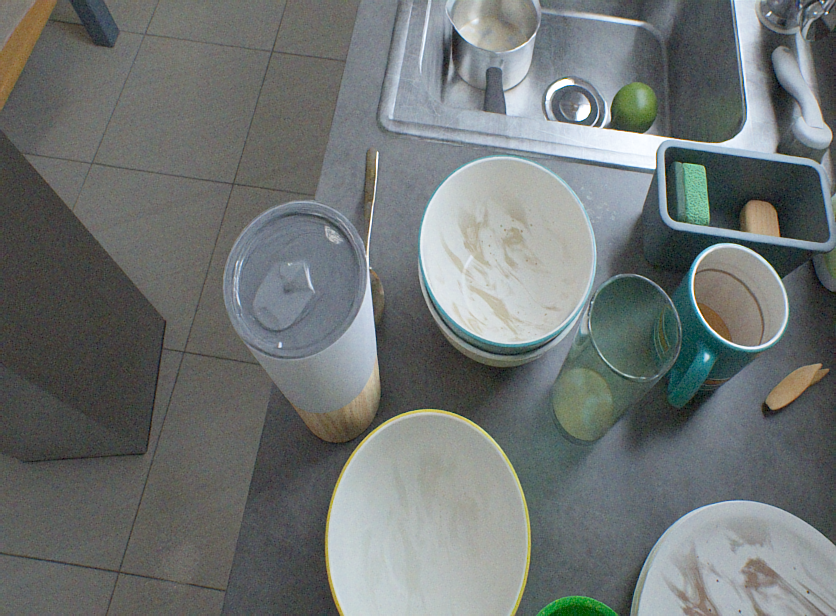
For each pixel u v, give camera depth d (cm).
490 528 44.4
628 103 78.5
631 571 45.4
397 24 66.8
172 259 159.1
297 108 179.6
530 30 87.3
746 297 48.2
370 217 56.0
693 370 42.9
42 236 103.4
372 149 60.2
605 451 48.9
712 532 43.8
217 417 142.7
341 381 37.2
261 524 46.4
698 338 44.2
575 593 44.8
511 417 49.9
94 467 137.7
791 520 43.7
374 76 64.3
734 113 65.3
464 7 87.5
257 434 141.2
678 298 46.2
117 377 126.9
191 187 168.1
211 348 149.4
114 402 125.4
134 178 169.0
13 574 129.0
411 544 45.1
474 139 60.7
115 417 125.6
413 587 43.9
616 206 58.2
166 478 137.0
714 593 42.8
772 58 65.0
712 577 43.1
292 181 169.3
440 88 83.9
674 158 52.9
